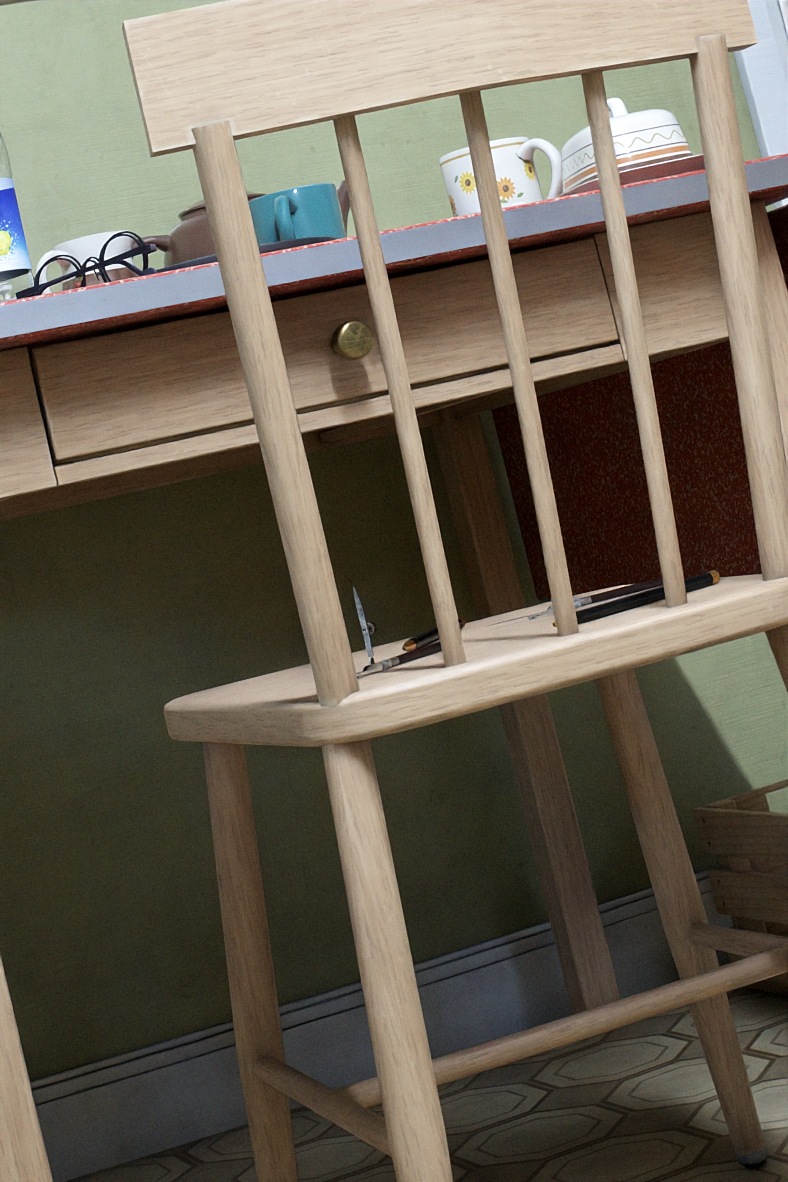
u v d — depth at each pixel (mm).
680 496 2200
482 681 1419
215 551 2428
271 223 2099
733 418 2096
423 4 1453
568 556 2423
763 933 2308
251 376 1414
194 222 2275
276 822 2382
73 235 2455
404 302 1779
